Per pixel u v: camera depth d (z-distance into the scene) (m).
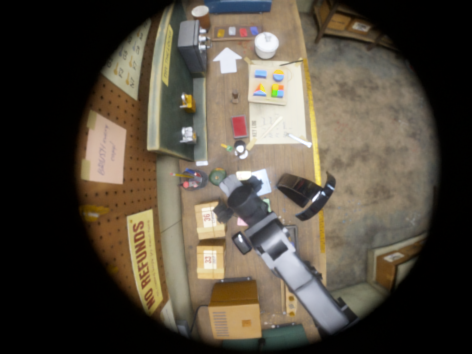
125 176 0.320
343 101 1.738
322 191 0.427
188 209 0.656
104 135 0.262
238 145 0.555
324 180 1.657
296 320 0.654
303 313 0.659
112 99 0.280
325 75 1.744
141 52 0.363
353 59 1.795
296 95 0.725
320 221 0.693
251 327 0.498
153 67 0.385
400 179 1.732
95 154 0.239
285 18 0.754
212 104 0.693
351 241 1.635
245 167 0.685
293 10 0.763
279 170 0.696
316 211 0.429
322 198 0.425
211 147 0.680
